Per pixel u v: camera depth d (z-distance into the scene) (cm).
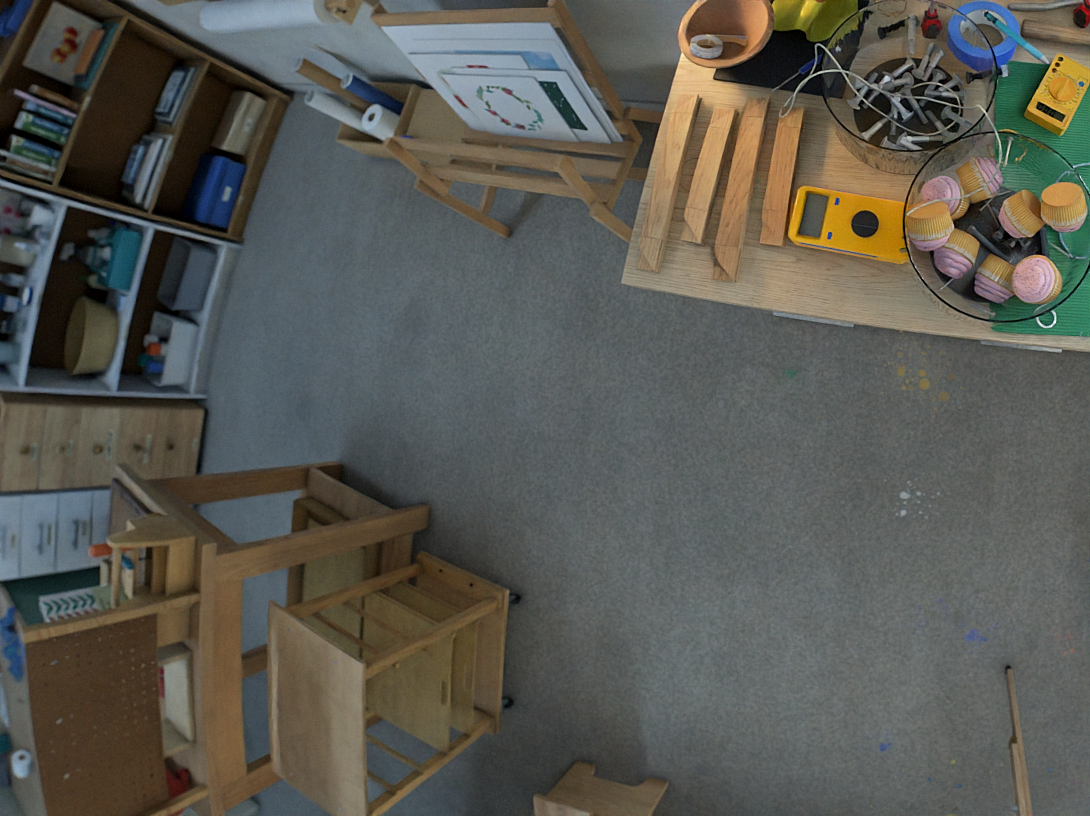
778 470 155.5
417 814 117.7
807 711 134.0
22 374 84.9
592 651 140.0
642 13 126.4
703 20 88.4
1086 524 146.7
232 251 182.3
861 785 126.1
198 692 62.6
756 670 138.2
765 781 127.1
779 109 87.7
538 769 126.8
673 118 86.2
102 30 111.9
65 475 94.1
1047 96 83.1
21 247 88.7
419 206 185.1
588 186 128.9
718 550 149.2
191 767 55.8
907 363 162.7
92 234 124.0
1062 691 132.3
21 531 72.3
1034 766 125.4
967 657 137.3
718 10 89.1
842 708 134.1
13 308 88.9
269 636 81.5
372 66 171.8
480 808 120.7
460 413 162.6
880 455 155.6
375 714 113.5
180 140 165.6
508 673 137.0
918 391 160.3
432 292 175.1
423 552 140.2
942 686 135.0
